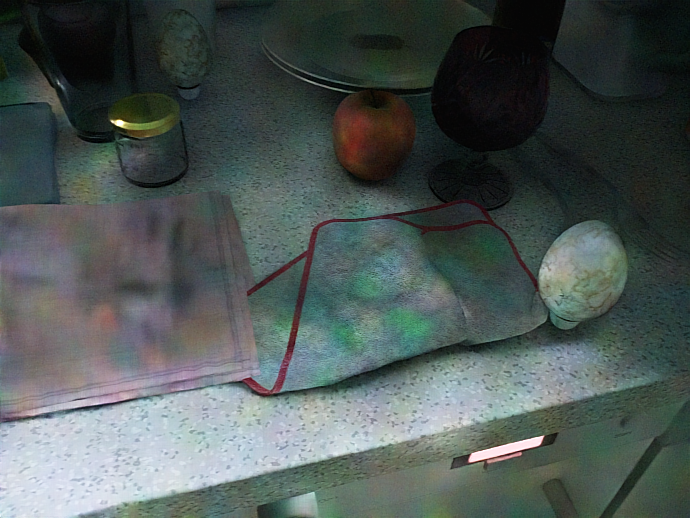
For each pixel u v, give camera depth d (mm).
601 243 380
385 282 456
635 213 528
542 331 438
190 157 569
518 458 508
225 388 394
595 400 406
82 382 388
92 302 435
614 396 409
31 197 497
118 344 410
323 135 603
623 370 416
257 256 480
